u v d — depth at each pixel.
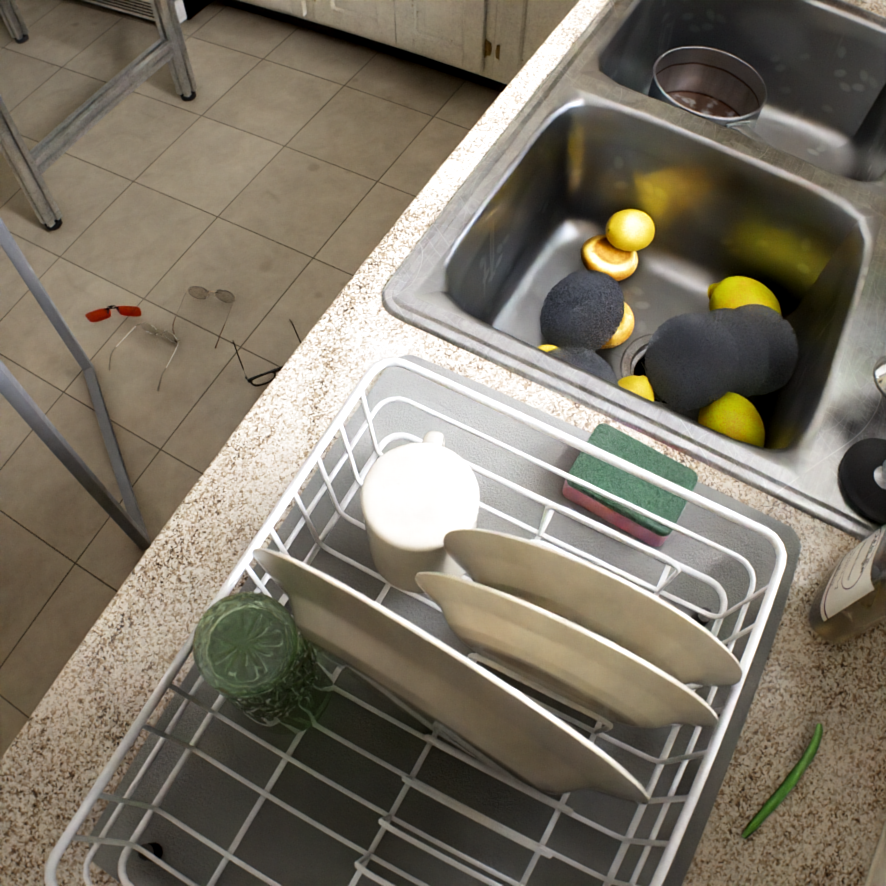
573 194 1.027
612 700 0.418
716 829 0.547
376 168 2.115
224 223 2.023
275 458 0.689
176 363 1.821
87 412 1.760
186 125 2.209
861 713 0.584
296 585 0.398
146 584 0.635
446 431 0.697
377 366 0.580
